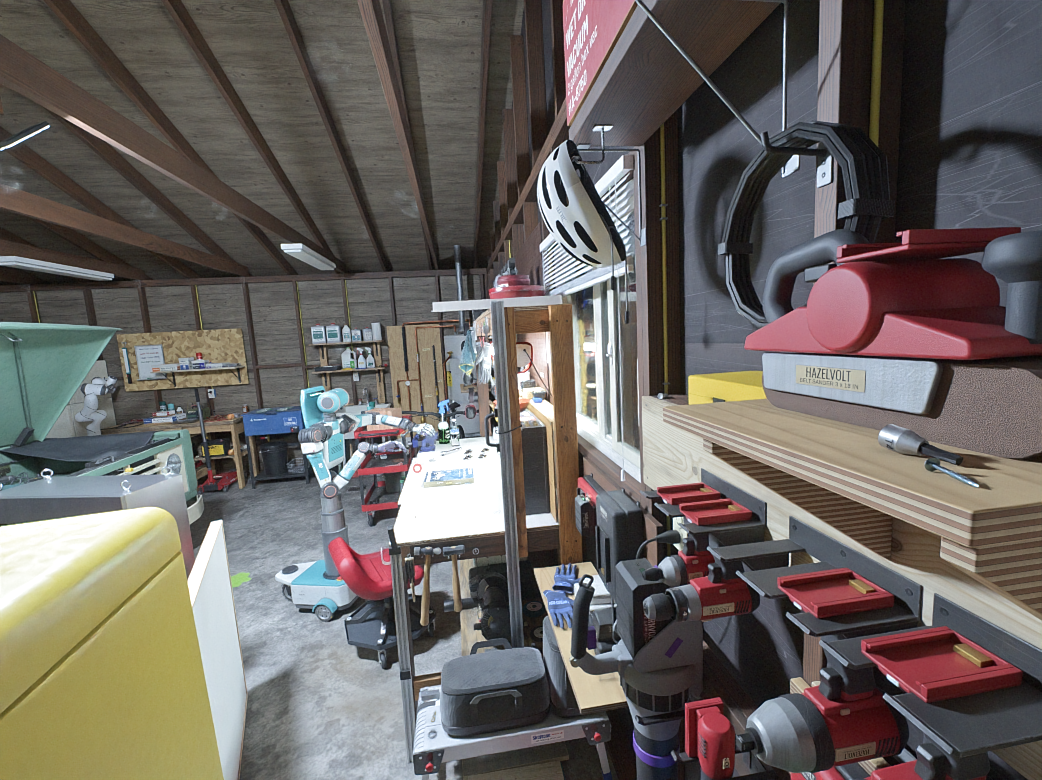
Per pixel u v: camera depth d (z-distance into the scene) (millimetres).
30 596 835
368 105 3720
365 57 3297
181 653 1238
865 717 552
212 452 5726
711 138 1028
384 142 4143
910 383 348
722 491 881
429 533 1983
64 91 1756
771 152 601
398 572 1881
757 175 668
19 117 3515
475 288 6565
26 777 755
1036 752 411
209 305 6093
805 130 578
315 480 5986
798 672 873
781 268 520
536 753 1895
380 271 6674
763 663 979
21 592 836
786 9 658
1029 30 465
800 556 689
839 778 590
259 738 2083
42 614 826
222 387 6236
